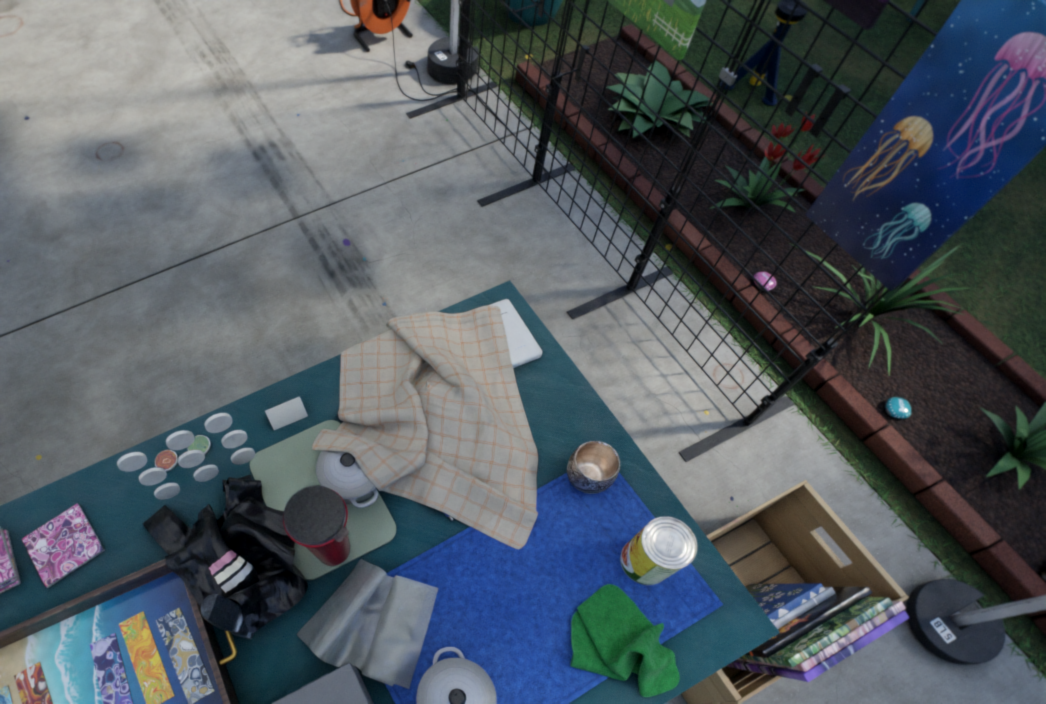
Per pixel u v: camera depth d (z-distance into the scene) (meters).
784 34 2.269
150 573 0.886
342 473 0.910
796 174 2.176
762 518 1.661
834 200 1.239
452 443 0.976
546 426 1.010
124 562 0.932
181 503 0.971
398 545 0.932
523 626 0.872
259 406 1.042
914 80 1.022
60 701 0.840
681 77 2.417
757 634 0.861
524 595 0.891
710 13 2.697
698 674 0.841
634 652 0.828
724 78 1.369
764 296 1.985
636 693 0.833
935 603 1.550
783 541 1.624
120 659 0.860
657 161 2.262
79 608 0.879
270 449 1.002
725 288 2.008
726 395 1.835
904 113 1.057
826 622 1.284
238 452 0.932
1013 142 0.937
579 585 0.894
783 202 2.022
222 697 0.803
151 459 1.005
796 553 1.598
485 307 1.088
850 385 1.802
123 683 0.846
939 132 1.023
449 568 0.911
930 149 1.046
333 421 1.021
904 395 1.816
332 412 1.033
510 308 1.095
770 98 2.423
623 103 2.299
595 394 1.034
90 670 0.856
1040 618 1.539
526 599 0.888
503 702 0.830
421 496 0.957
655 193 2.156
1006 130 0.938
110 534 0.952
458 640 0.866
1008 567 1.562
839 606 1.296
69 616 0.888
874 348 1.733
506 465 0.958
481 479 0.954
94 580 0.921
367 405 1.031
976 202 1.020
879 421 1.749
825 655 1.210
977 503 1.667
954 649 1.502
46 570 0.921
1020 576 1.551
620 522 0.933
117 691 0.841
